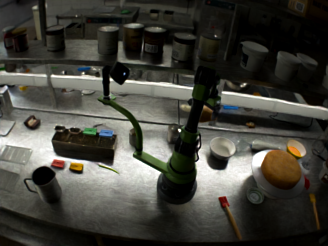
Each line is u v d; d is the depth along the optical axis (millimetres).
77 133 1064
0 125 1158
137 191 970
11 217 1053
